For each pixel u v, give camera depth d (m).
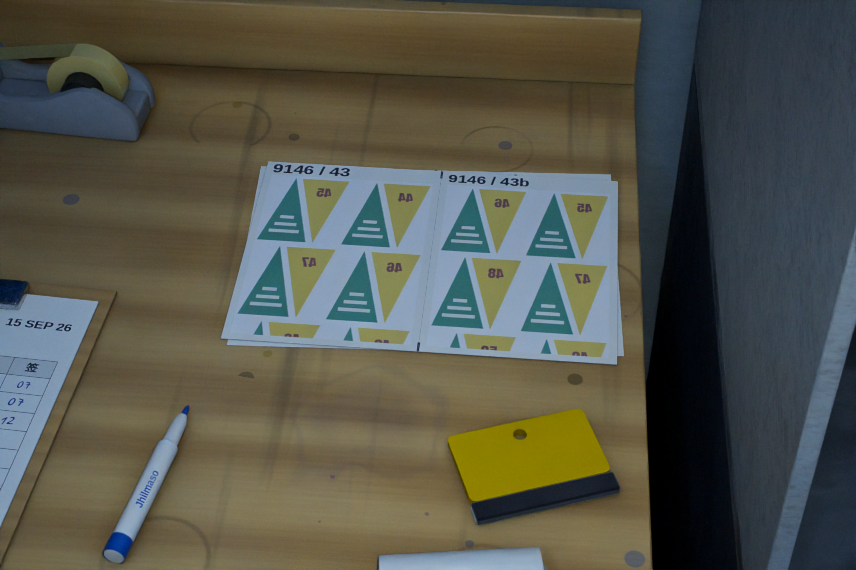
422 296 1.156
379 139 1.298
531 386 1.090
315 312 1.144
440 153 1.284
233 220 1.223
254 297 1.156
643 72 1.390
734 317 1.013
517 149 1.287
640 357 1.110
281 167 1.270
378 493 1.020
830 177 0.725
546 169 1.268
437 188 1.249
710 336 1.130
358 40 1.342
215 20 1.339
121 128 1.286
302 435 1.058
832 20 0.740
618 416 1.069
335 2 1.326
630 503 1.013
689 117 1.347
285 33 1.343
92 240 1.206
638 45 1.323
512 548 0.934
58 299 1.151
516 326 1.132
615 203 1.234
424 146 1.291
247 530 0.999
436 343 1.120
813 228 0.760
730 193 1.062
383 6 1.321
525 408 1.075
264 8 1.326
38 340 1.120
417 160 1.277
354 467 1.037
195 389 1.090
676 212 1.415
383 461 1.040
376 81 1.359
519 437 1.055
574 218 1.221
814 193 0.762
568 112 1.324
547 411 1.073
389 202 1.236
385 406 1.077
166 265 1.185
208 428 1.063
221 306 1.151
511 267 1.179
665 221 1.513
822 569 0.926
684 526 1.232
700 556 1.125
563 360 1.107
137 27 1.351
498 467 1.028
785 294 0.828
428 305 1.149
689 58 1.375
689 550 1.192
